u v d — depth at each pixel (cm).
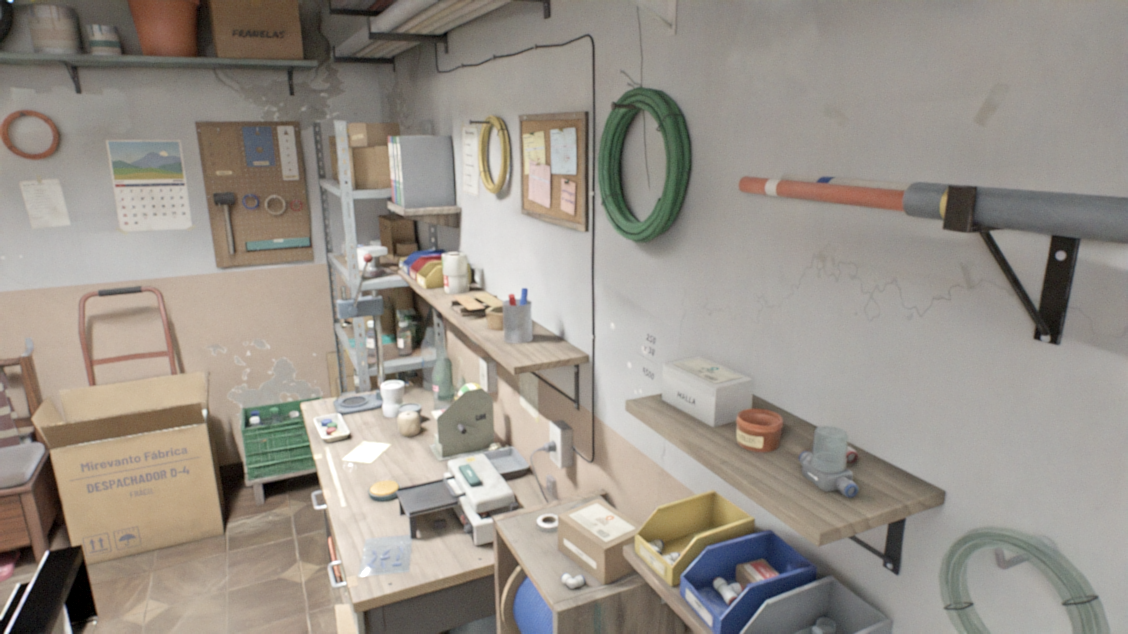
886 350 88.4
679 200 122.1
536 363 162.2
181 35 293.1
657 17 118.9
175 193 328.3
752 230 108.8
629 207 142.3
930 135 79.1
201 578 290.9
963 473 80.6
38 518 292.5
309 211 356.0
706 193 118.3
